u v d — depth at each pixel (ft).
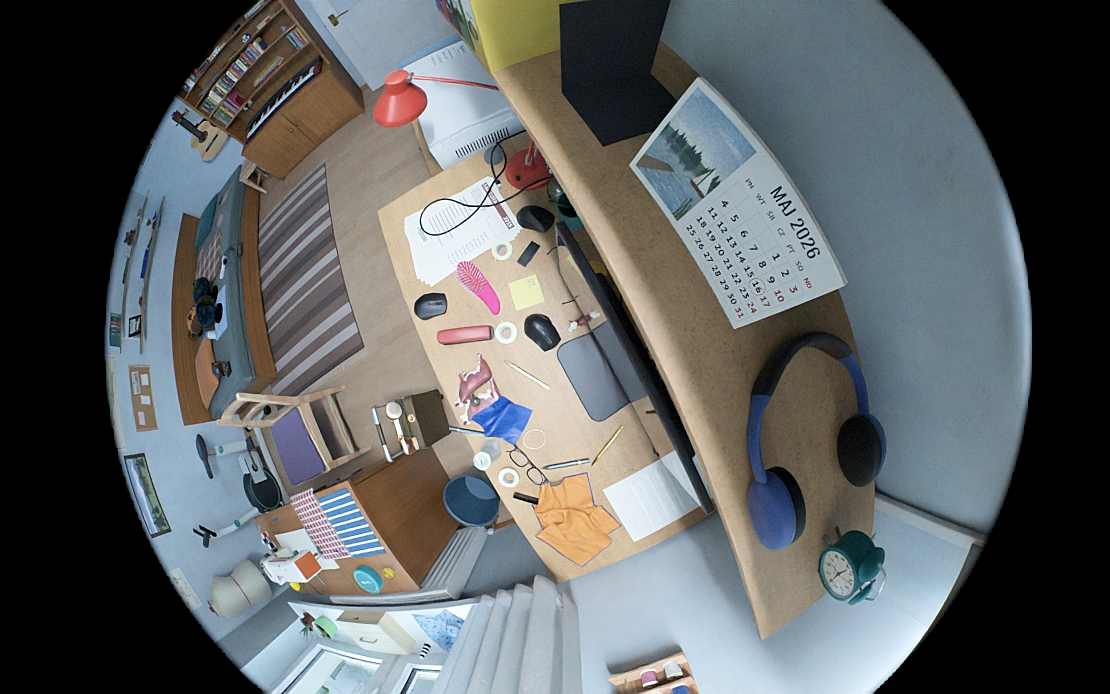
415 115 1.757
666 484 2.869
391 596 2.861
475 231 2.947
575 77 0.843
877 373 0.830
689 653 1.298
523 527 2.861
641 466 2.880
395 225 2.966
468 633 1.721
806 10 0.255
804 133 0.702
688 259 0.892
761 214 0.631
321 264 5.399
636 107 0.906
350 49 3.639
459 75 2.644
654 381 1.698
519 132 2.913
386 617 2.361
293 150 4.840
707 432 0.875
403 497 3.717
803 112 0.640
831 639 0.641
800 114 0.659
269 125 3.455
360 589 2.750
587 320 2.439
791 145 0.799
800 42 0.407
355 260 5.415
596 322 2.005
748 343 0.883
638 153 0.841
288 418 3.771
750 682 0.736
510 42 0.791
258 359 4.666
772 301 0.721
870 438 0.668
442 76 2.646
